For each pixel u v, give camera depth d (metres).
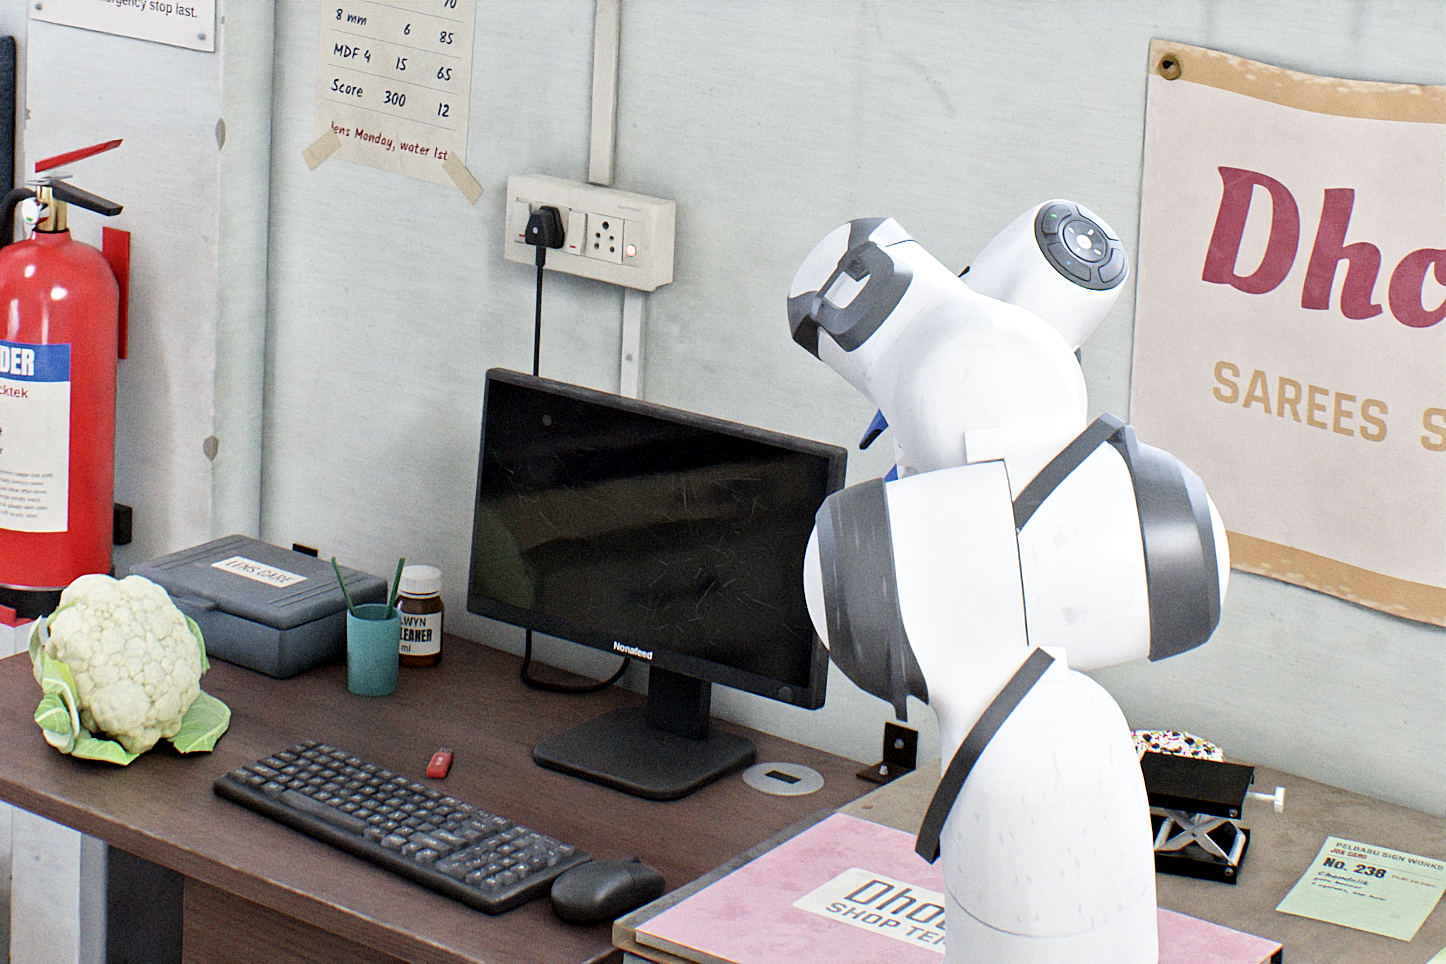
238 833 2.908
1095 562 1.689
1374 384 2.788
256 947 2.860
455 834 2.877
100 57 3.598
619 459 3.093
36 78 3.662
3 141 3.793
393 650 3.260
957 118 3.036
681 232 3.239
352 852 2.873
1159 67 2.896
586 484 3.115
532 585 3.154
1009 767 1.655
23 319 3.466
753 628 3.011
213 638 3.339
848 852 2.601
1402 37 2.764
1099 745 1.661
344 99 3.494
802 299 2.100
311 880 2.817
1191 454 2.907
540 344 3.360
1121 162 2.936
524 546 3.158
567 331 3.338
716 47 3.195
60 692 3.044
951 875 1.709
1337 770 2.859
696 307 3.236
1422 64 2.756
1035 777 1.651
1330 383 2.815
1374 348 2.786
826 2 3.113
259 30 3.526
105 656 3.044
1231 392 2.881
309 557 3.459
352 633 3.255
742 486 3.015
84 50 3.612
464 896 2.781
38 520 3.496
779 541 2.993
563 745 3.118
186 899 2.908
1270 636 2.887
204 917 2.896
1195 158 2.883
